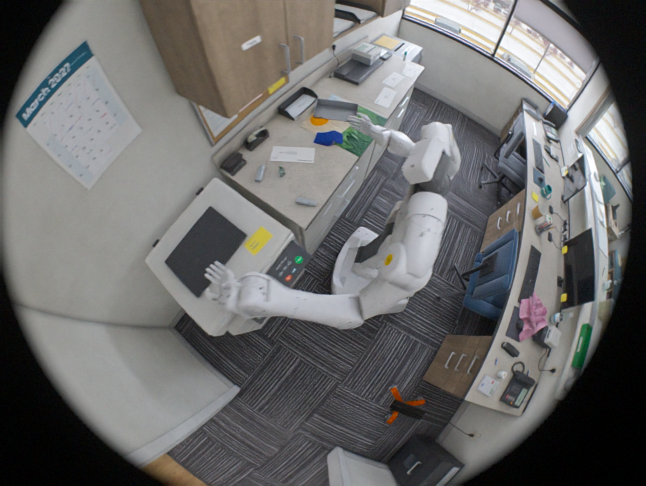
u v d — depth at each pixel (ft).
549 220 3.842
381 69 5.569
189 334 5.209
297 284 5.959
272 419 4.169
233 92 2.043
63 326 1.694
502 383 2.425
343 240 6.511
